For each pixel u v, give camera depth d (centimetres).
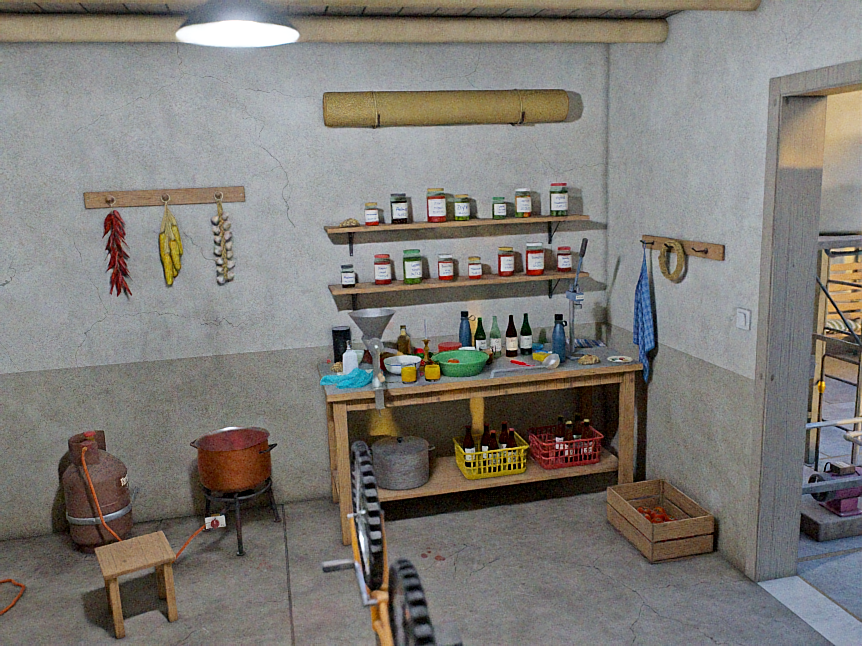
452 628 204.5
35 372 382.1
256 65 378.9
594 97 422.9
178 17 309.0
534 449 418.6
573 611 309.5
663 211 375.7
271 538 383.6
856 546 352.3
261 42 201.0
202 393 403.5
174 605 312.3
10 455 386.8
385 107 379.1
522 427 451.2
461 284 400.0
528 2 272.6
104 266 380.2
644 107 385.5
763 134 296.9
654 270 389.3
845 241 319.5
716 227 332.9
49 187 367.6
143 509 407.9
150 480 405.8
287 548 372.6
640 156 393.7
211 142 380.8
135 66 366.3
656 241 381.7
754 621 297.9
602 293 446.8
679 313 368.9
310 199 397.4
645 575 334.8
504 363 399.3
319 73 386.6
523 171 421.5
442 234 417.5
